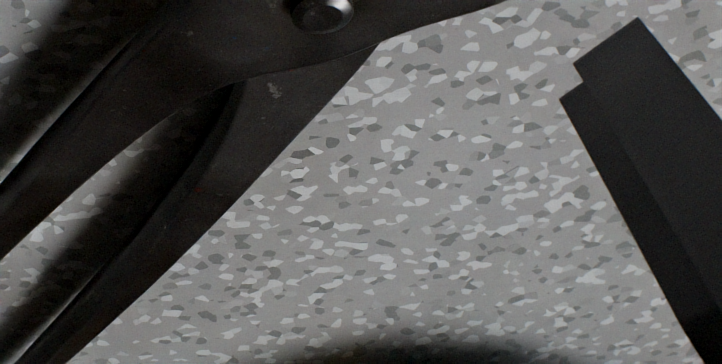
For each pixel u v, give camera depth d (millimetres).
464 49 249
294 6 218
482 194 282
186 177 258
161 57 227
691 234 75
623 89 93
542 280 308
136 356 320
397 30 227
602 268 306
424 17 225
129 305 283
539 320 320
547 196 284
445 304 312
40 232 281
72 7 234
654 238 80
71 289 297
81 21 237
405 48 248
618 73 95
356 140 266
